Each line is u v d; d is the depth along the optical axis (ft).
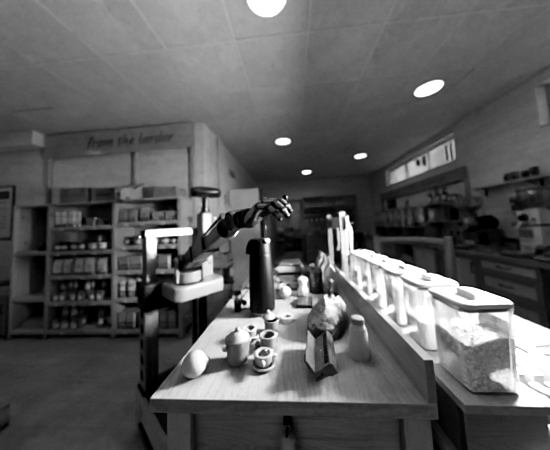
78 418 4.580
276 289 3.742
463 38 5.709
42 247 8.797
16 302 8.371
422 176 13.923
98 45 5.394
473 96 8.527
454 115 10.063
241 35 5.318
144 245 4.430
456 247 8.788
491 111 9.007
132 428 4.288
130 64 6.057
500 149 8.710
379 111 9.359
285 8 4.701
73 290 8.661
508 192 8.481
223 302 10.762
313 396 1.512
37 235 9.355
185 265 4.021
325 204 22.361
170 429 1.598
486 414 1.316
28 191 10.071
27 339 8.189
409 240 7.980
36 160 10.156
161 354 6.785
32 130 9.543
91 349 7.271
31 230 9.149
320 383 1.631
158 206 9.304
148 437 3.577
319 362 1.713
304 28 5.195
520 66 6.908
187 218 8.619
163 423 3.470
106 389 5.386
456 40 5.763
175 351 6.915
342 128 10.898
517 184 8.129
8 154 10.310
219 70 6.453
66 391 5.383
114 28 4.964
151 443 3.461
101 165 9.848
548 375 1.797
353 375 1.698
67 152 9.815
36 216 9.355
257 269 2.887
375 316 2.268
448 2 4.727
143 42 5.369
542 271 5.714
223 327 2.613
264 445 1.592
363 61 6.365
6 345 7.810
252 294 2.893
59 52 5.546
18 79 6.430
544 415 1.262
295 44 5.646
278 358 1.959
